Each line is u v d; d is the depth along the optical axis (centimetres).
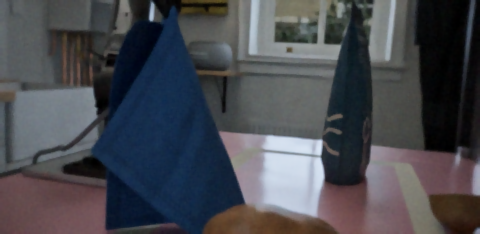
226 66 265.5
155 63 32.8
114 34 58.9
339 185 58.2
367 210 48.2
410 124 262.8
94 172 52.0
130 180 31.8
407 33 258.0
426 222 45.1
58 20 249.3
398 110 263.7
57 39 261.9
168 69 32.7
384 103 265.2
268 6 304.3
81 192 49.5
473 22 82.2
